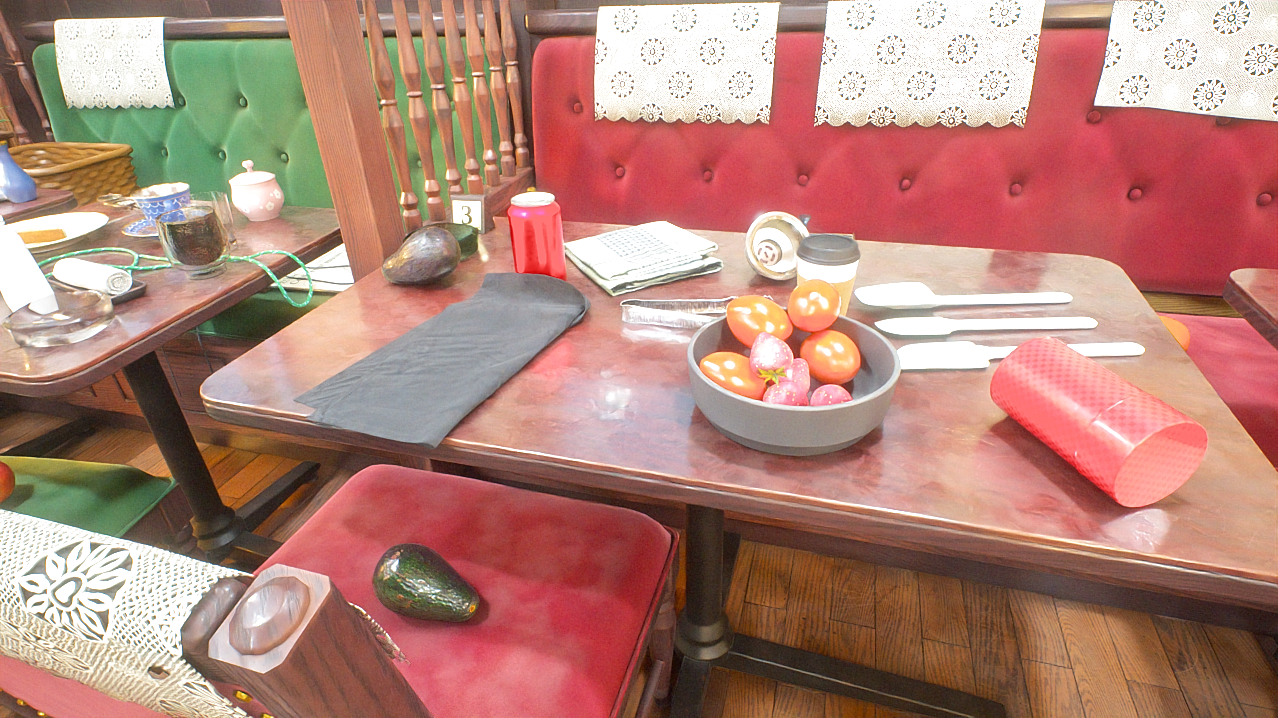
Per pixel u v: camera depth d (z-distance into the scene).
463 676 0.683
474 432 0.643
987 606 1.230
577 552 0.823
